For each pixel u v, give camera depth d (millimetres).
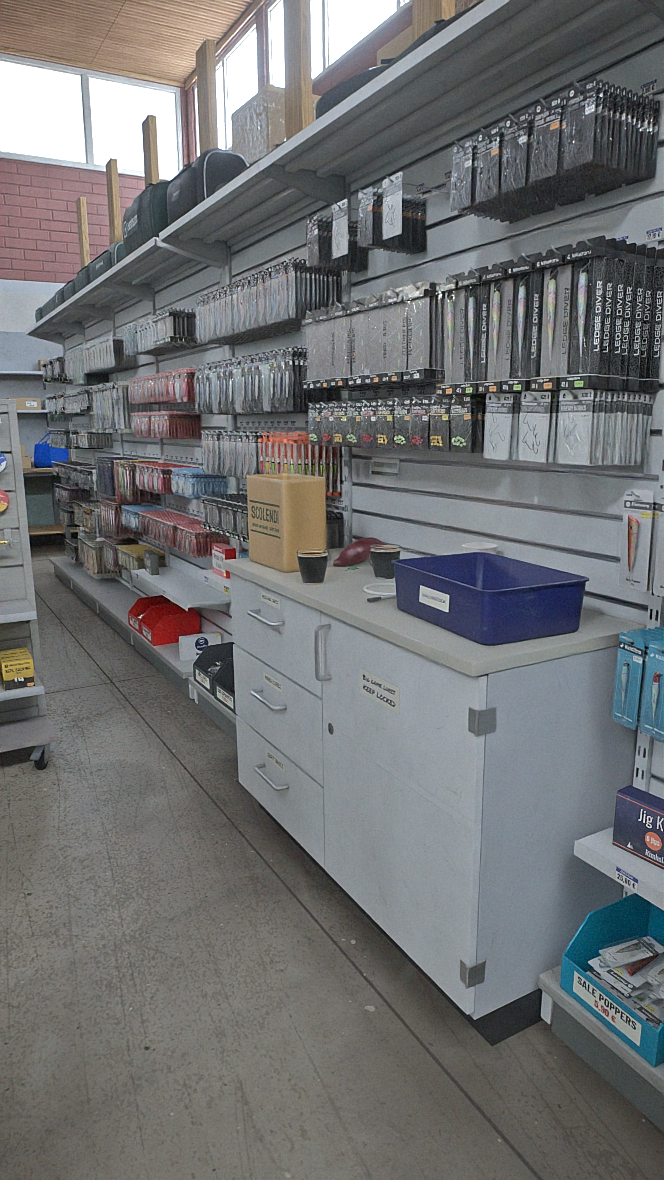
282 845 2364
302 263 2392
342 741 1862
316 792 2027
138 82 7862
